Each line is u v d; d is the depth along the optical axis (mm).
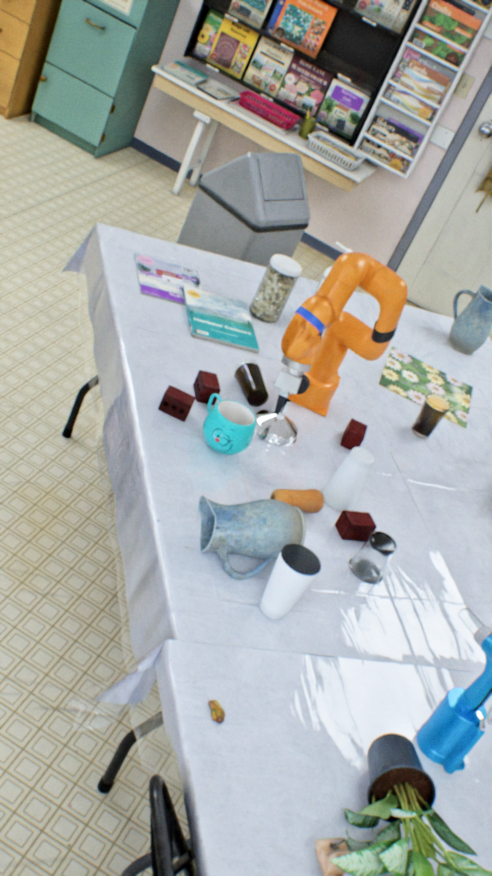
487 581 2486
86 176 5386
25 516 3140
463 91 5179
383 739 1822
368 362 3194
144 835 2426
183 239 4323
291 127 5359
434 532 2567
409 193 5492
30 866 2256
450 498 2730
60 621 2857
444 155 5355
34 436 3470
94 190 5283
